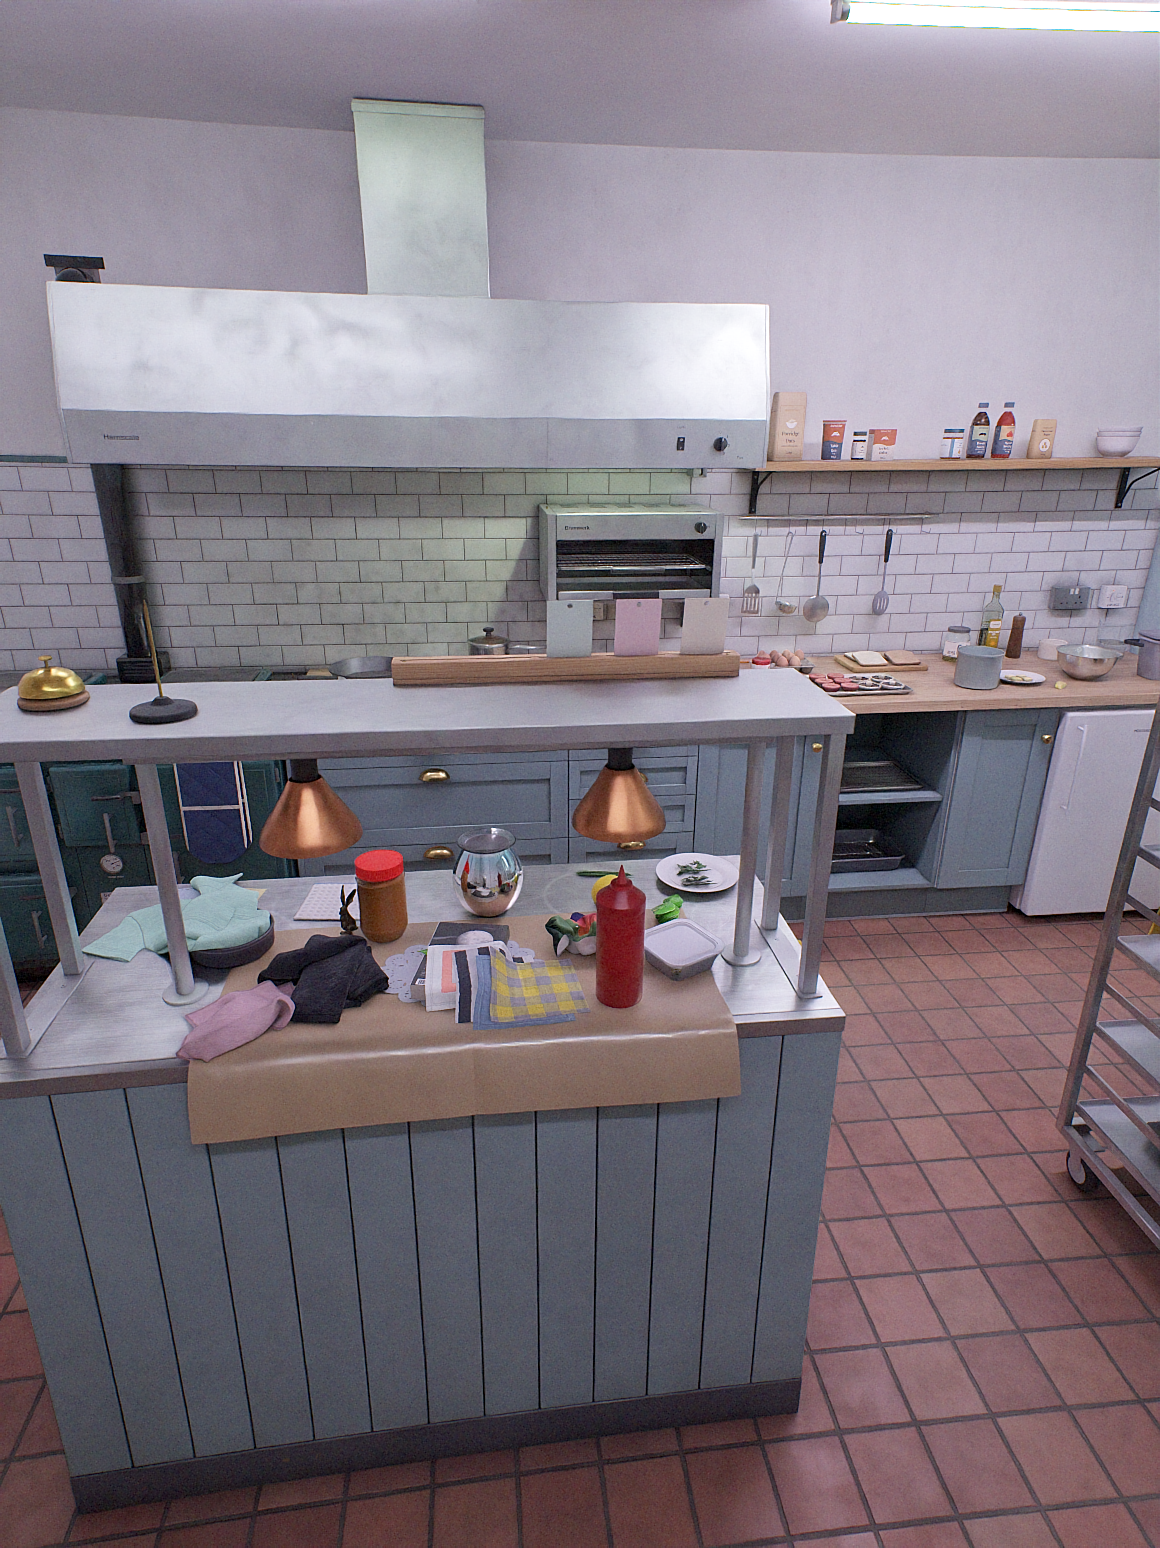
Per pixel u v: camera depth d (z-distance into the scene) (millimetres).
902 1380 1841
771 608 3550
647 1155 1507
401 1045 1368
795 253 3120
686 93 2482
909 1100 2574
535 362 2630
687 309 2675
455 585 3365
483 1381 1669
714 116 2666
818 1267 2072
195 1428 1593
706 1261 1623
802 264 3135
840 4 1848
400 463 2638
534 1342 1627
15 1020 1333
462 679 1456
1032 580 3644
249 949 1561
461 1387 1644
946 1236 2156
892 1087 2623
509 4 1971
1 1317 1964
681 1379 1709
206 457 2571
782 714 1316
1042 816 3330
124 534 3079
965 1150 2405
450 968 1507
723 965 1578
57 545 3153
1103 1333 1946
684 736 1295
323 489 3191
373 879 1582
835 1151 2393
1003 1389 1831
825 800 1370
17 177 2790
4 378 2968
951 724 3232
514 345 2621
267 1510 1625
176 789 2828
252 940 1563
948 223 3149
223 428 2550
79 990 1503
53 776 2770
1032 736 3238
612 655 1497
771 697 1397
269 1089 1334
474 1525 1602
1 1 2041
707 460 2743
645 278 3088
